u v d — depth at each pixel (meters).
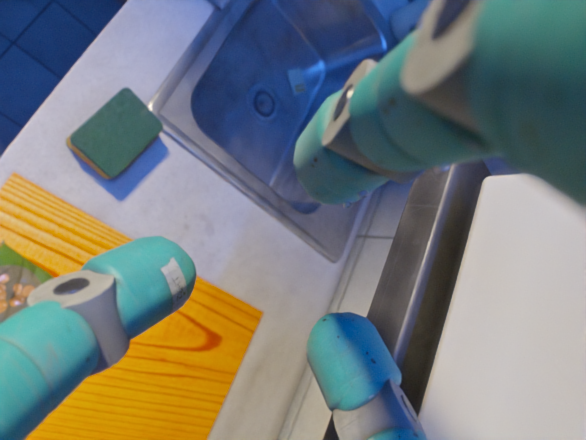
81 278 0.093
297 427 0.619
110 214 0.458
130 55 0.472
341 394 0.108
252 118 0.801
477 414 0.111
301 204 0.726
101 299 0.086
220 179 0.558
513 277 0.126
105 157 0.424
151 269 0.101
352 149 0.076
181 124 0.515
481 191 0.152
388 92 0.053
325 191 0.097
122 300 0.093
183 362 0.518
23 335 0.072
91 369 0.083
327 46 0.894
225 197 0.564
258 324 0.604
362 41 0.845
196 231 0.533
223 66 0.754
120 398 0.463
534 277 0.121
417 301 0.150
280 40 0.850
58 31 1.170
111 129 0.427
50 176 0.416
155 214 0.495
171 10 0.506
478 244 0.141
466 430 0.111
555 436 0.096
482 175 0.190
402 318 0.147
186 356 0.521
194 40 0.526
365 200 0.780
